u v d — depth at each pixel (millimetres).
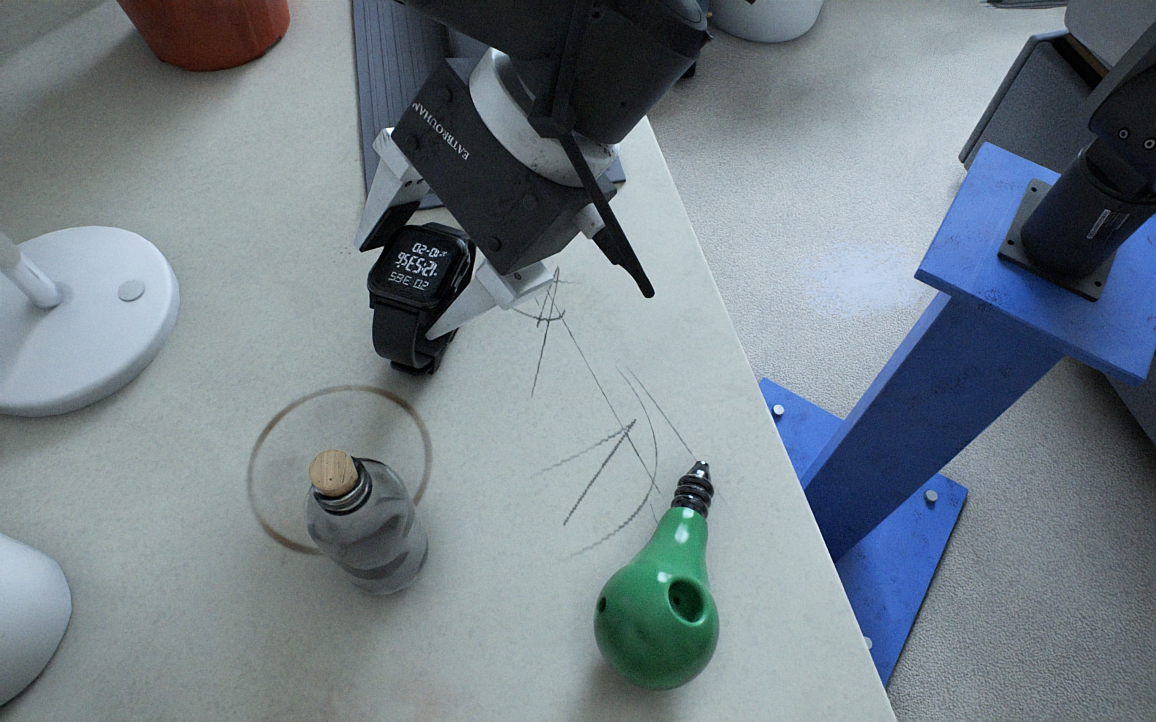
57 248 411
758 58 1716
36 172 461
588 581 339
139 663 315
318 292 418
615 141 287
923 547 1116
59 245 413
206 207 448
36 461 362
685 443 375
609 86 260
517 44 237
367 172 462
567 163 281
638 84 261
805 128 1599
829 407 1251
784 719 311
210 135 480
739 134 1584
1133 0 1093
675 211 455
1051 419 1248
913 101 1655
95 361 376
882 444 819
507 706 311
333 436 373
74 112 489
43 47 521
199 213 446
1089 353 532
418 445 371
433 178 307
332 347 400
